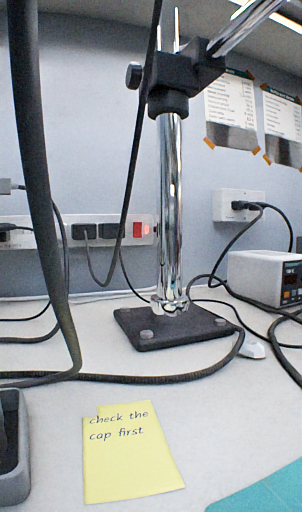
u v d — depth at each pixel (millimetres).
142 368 235
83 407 175
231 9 413
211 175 569
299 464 112
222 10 419
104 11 427
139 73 282
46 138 451
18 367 225
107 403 182
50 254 72
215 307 415
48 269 75
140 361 248
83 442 140
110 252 510
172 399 187
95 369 231
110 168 496
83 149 475
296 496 93
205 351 266
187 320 327
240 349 251
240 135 586
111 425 157
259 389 192
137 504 99
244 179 599
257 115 601
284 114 630
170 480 113
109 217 465
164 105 290
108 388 201
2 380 200
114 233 414
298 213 670
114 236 424
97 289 507
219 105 561
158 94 292
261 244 631
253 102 593
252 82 588
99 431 151
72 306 423
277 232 647
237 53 569
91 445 138
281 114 626
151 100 299
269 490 99
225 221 549
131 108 497
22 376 205
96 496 102
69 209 477
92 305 430
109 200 501
